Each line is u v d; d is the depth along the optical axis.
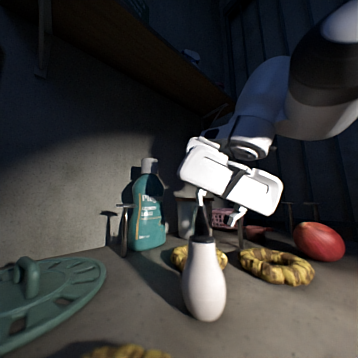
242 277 0.216
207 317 0.135
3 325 0.132
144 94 0.525
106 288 0.192
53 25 0.342
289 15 0.707
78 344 0.118
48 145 0.330
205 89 0.546
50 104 0.343
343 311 0.150
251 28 0.859
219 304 0.136
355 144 0.508
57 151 0.340
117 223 0.406
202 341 0.120
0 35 0.303
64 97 0.363
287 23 0.711
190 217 0.417
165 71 0.468
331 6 0.590
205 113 0.701
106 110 0.427
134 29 0.351
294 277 0.190
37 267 0.177
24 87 0.317
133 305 0.161
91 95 0.406
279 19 0.742
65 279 0.202
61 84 0.362
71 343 0.119
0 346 0.110
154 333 0.127
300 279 0.192
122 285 0.198
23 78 0.318
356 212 0.493
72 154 0.358
